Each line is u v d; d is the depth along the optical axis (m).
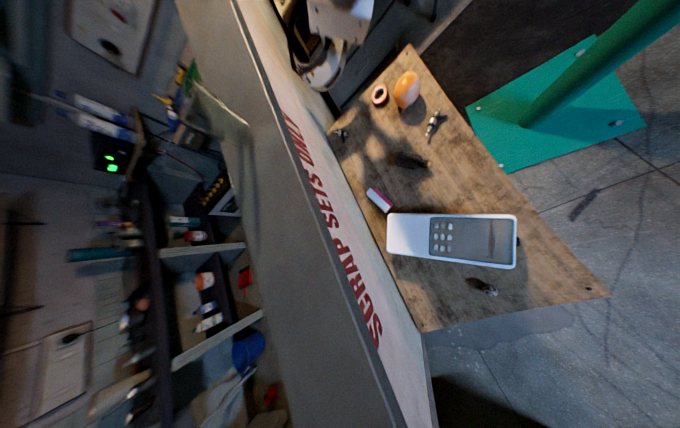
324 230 0.230
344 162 0.636
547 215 0.896
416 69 0.525
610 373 0.821
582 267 0.369
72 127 1.312
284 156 0.255
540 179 0.911
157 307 1.259
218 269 1.755
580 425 0.857
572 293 0.374
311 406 0.218
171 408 1.136
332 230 0.302
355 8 0.333
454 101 1.091
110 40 1.038
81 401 1.235
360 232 0.464
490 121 0.997
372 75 1.357
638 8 0.537
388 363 0.256
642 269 0.791
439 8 1.157
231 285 2.238
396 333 0.345
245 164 0.302
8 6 0.929
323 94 1.502
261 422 1.721
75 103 1.150
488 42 1.030
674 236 0.768
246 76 0.306
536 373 0.908
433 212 0.490
